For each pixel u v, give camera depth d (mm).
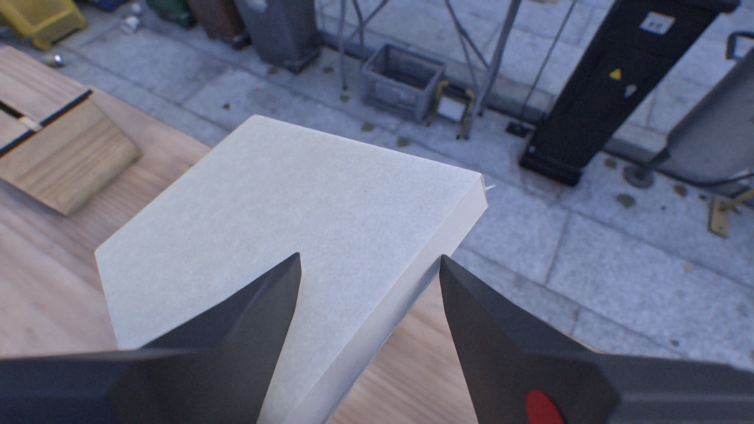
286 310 109
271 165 197
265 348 95
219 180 213
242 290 94
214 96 2012
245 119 1918
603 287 1430
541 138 1569
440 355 503
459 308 104
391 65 2023
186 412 62
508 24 1324
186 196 218
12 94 552
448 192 126
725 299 1404
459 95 1995
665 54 1081
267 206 171
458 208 123
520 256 1500
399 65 2073
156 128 731
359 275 118
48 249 589
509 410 77
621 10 1052
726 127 1070
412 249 116
